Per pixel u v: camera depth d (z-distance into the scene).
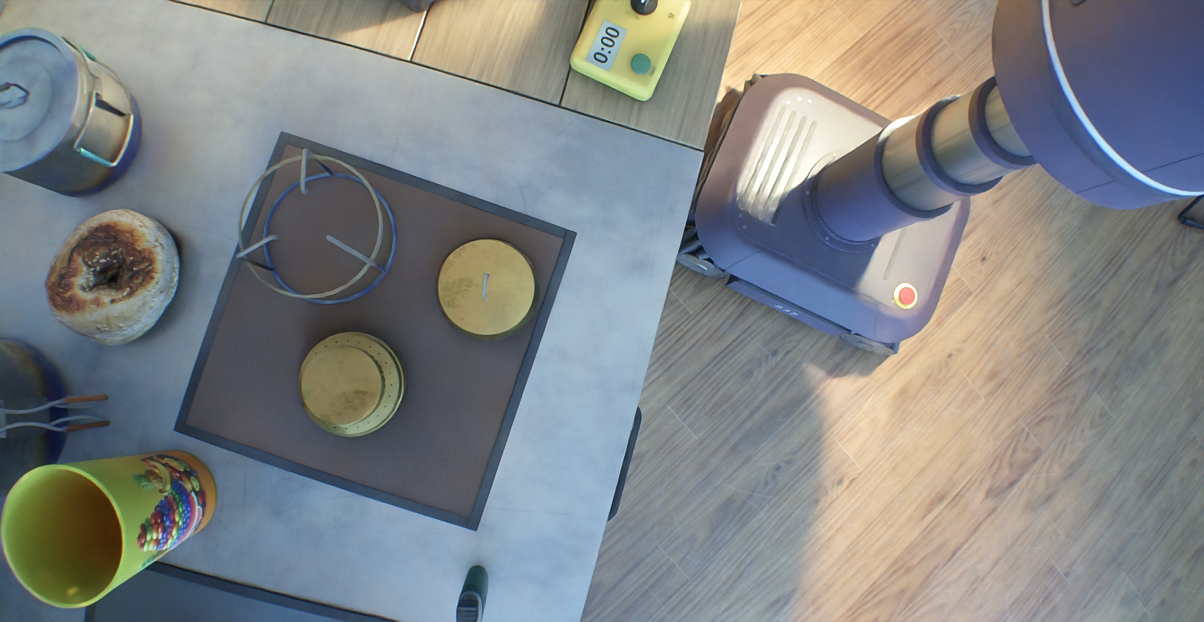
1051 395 1.458
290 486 0.452
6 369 0.382
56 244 0.439
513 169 0.484
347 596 0.452
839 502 1.380
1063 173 0.591
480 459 0.467
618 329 0.487
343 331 0.460
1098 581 1.451
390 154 0.473
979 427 1.430
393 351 0.445
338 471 0.454
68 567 0.347
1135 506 1.474
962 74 1.475
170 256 0.432
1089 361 1.476
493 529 0.468
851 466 1.388
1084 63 0.499
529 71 0.490
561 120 0.490
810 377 1.387
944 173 0.857
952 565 1.405
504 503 0.470
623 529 1.322
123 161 0.437
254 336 0.452
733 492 1.353
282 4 0.469
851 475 1.387
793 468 1.372
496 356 0.472
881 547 1.386
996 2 1.501
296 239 0.460
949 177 0.858
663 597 1.324
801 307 1.242
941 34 1.475
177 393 0.446
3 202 0.435
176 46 0.458
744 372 1.371
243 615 0.440
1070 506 1.450
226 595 0.439
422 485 0.461
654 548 1.327
